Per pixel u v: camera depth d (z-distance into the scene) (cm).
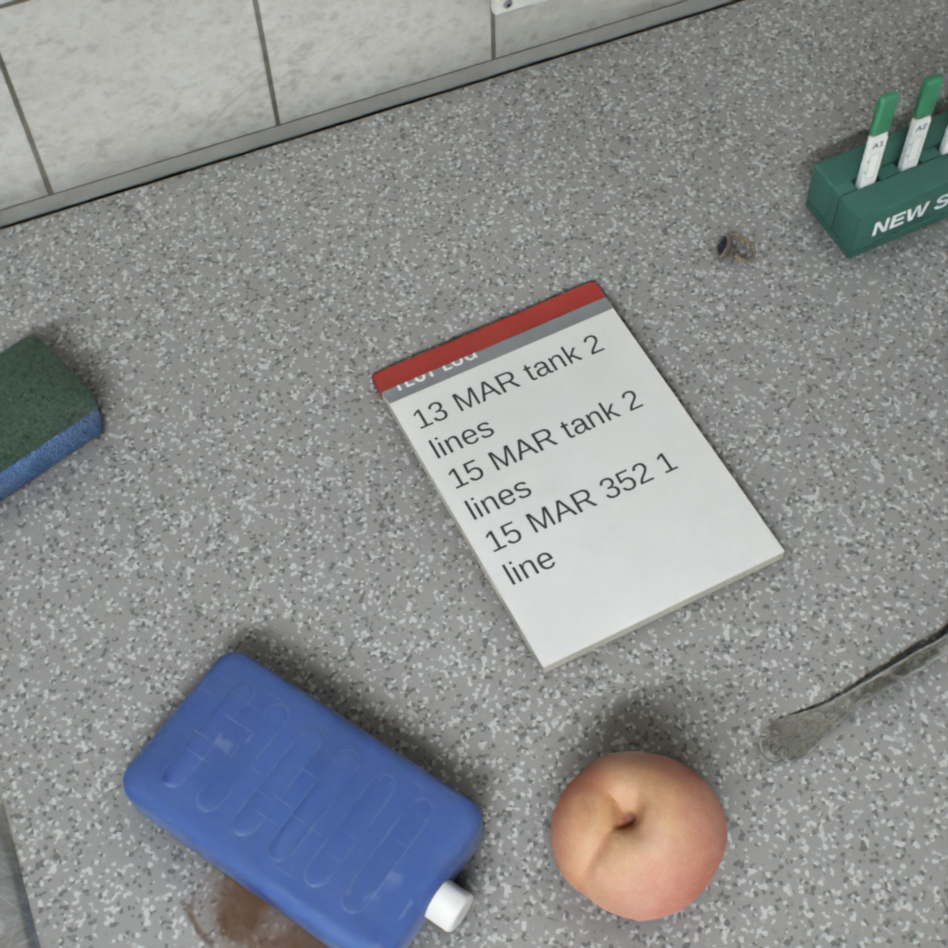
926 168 94.0
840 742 79.1
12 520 87.1
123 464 88.8
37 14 87.8
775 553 84.0
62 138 95.8
